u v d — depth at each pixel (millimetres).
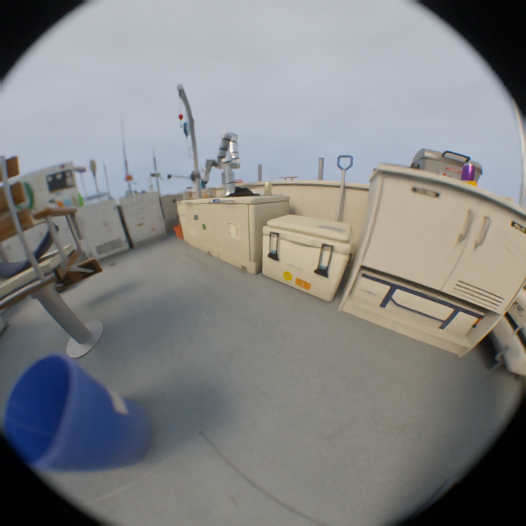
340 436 213
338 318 680
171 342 579
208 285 1017
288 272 912
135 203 1681
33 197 603
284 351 549
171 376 429
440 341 325
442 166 352
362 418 242
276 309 789
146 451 156
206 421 294
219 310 793
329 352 513
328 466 138
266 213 998
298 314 742
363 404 284
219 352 553
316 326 654
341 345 532
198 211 1343
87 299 770
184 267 1271
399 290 488
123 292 902
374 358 431
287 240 838
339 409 295
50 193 809
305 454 188
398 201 366
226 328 677
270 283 1021
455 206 208
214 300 871
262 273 1147
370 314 607
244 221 964
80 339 425
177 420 281
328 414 290
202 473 139
